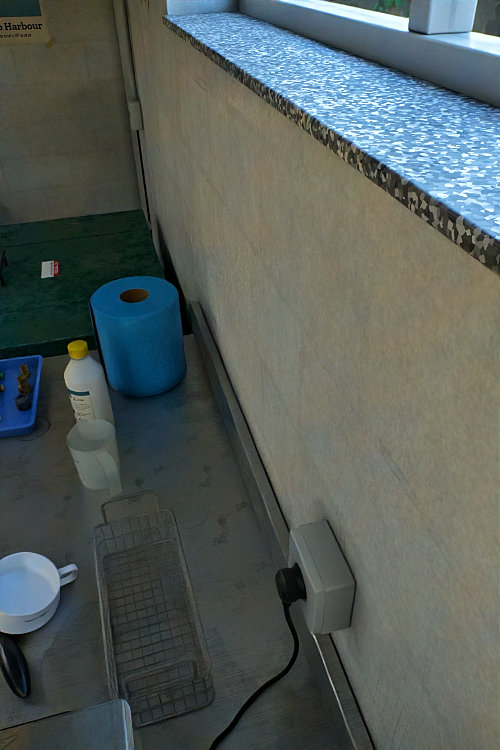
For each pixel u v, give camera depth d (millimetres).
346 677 677
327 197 477
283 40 787
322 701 723
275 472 866
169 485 1031
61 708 734
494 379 298
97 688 752
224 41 793
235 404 1067
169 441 1122
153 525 961
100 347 1220
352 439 519
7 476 1057
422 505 405
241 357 973
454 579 378
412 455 406
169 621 824
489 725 366
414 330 372
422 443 388
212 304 1184
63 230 1966
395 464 437
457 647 390
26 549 928
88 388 1051
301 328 611
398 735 536
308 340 595
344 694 654
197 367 1314
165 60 1233
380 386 439
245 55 693
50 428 1160
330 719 698
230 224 873
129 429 1152
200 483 1033
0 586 840
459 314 319
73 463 1080
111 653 785
